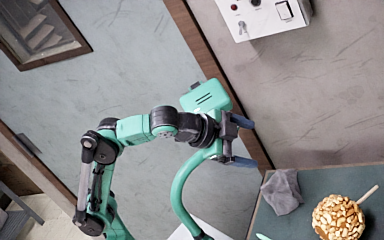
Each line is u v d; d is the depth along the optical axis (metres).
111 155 0.666
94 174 0.718
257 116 1.121
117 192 1.592
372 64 0.917
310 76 0.984
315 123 1.080
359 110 1.012
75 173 1.583
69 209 1.814
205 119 0.696
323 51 0.929
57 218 2.939
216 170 1.327
